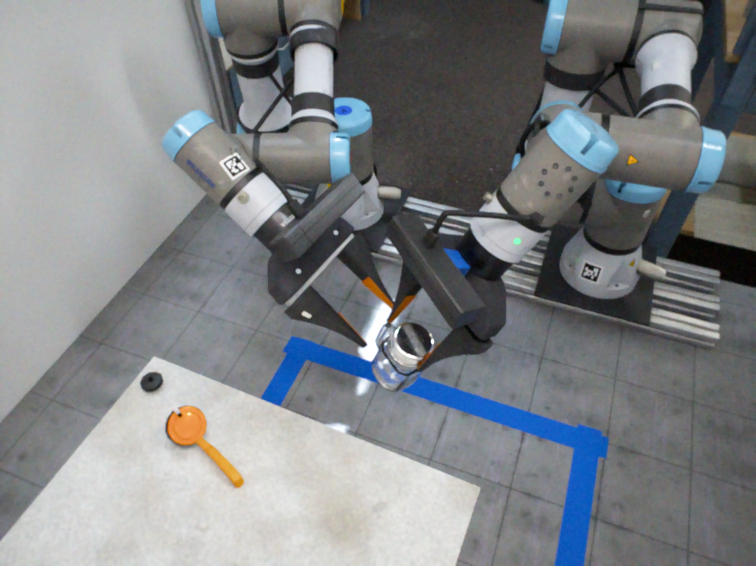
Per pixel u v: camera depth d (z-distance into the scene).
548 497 0.756
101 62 0.833
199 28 0.997
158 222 1.050
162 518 0.740
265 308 0.972
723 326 0.938
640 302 0.926
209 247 1.069
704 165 0.541
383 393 0.861
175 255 1.056
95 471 0.782
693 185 0.556
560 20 0.677
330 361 0.900
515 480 0.772
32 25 0.717
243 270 1.030
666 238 1.722
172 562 0.705
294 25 0.731
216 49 1.031
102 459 0.794
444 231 1.048
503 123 2.630
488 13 3.381
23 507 0.754
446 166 2.424
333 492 0.760
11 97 0.716
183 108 1.031
